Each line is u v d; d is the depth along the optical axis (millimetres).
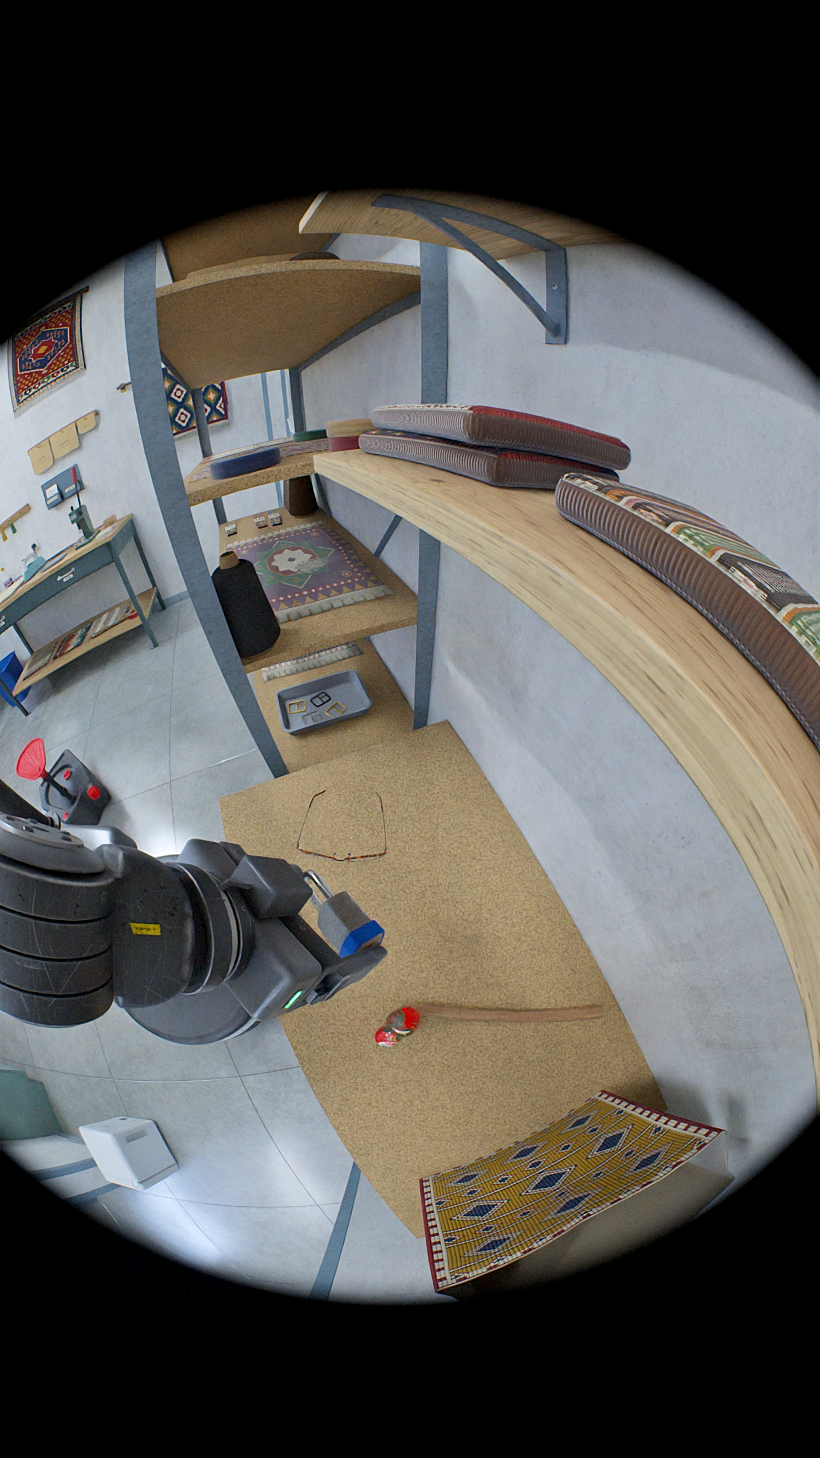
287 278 101
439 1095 312
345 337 355
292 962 145
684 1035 227
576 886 440
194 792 1307
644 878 305
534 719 434
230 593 420
